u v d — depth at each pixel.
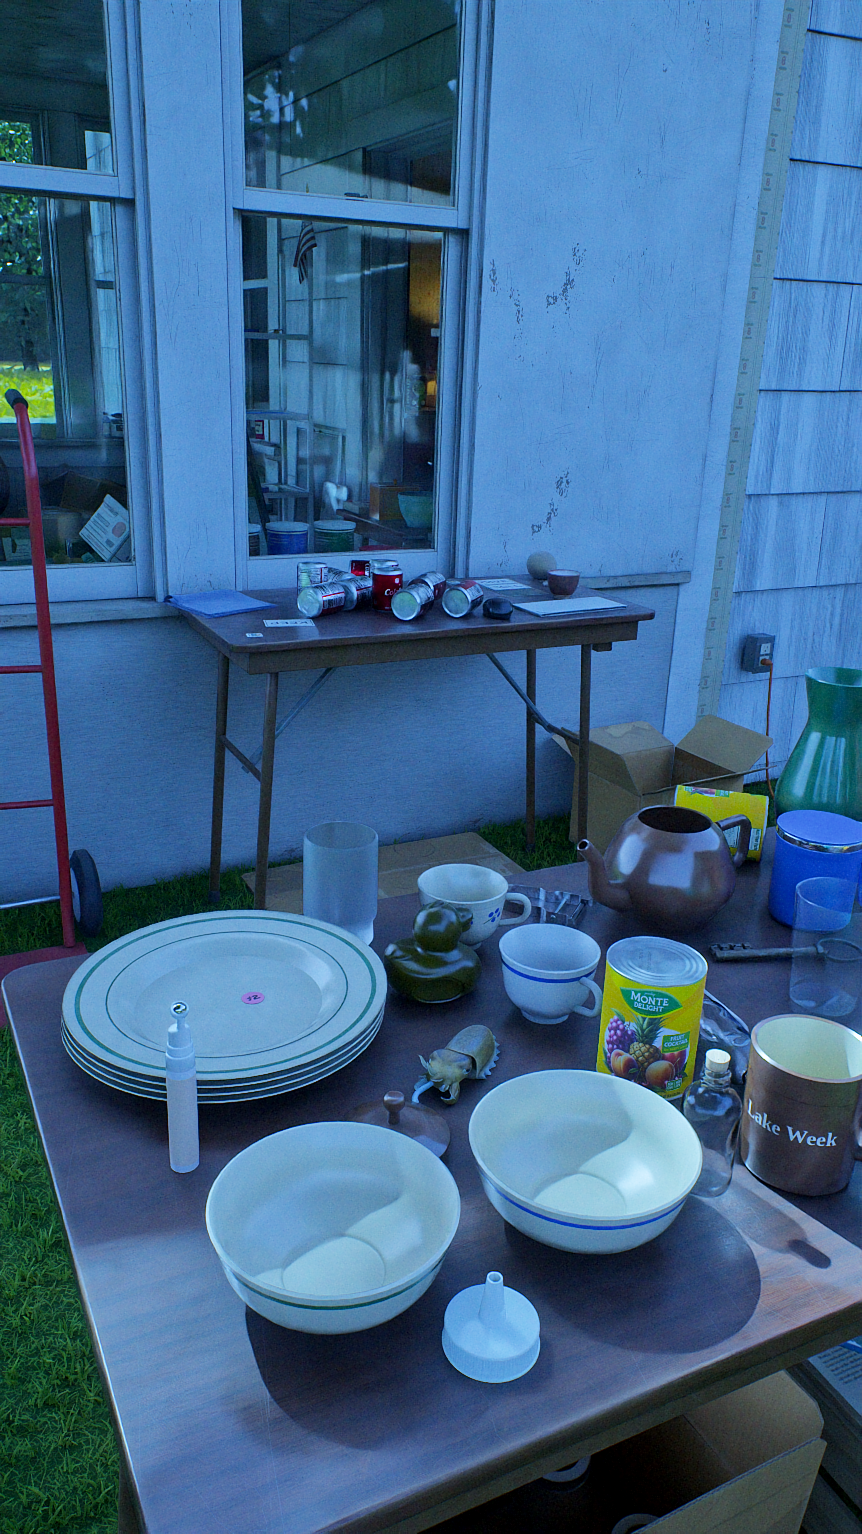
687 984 0.853
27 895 2.748
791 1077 0.763
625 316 2.934
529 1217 0.699
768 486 3.360
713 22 2.786
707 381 3.105
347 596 2.479
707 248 2.975
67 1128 0.833
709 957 1.102
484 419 2.853
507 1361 0.638
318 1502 0.572
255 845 2.974
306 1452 0.597
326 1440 0.604
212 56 2.338
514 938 1.008
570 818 3.364
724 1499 0.985
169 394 2.507
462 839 3.167
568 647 3.207
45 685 2.342
